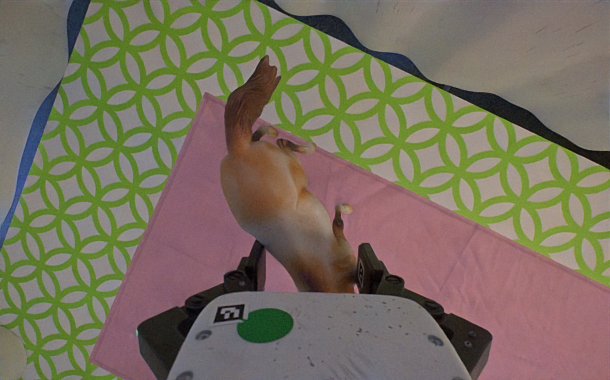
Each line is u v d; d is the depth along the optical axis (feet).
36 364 1.612
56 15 1.359
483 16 0.800
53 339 1.588
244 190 0.574
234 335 0.336
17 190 4.079
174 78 1.401
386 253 1.402
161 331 0.414
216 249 1.465
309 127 1.375
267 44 1.353
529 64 0.920
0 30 1.136
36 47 1.277
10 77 1.254
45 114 3.940
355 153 1.370
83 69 1.431
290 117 1.377
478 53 0.952
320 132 1.373
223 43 1.367
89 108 1.447
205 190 1.440
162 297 1.513
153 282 1.508
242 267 0.584
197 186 1.441
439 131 1.332
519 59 0.907
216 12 1.356
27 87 1.345
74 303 1.558
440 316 0.464
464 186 1.347
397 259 1.400
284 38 1.344
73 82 1.441
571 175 1.307
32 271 1.558
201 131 1.413
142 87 1.417
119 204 1.484
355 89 1.342
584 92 0.984
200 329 0.351
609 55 0.777
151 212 1.475
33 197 1.517
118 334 1.553
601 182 1.300
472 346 0.406
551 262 1.347
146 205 1.474
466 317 1.402
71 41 3.816
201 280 1.487
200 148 1.421
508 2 0.709
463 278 1.368
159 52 1.394
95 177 1.480
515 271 1.364
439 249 1.381
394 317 0.379
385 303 0.413
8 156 1.435
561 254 1.343
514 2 0.697
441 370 0.300
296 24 1.334
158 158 1.445
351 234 1.406
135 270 1.510
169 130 1.427
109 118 1.445
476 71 1.085
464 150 1.332
